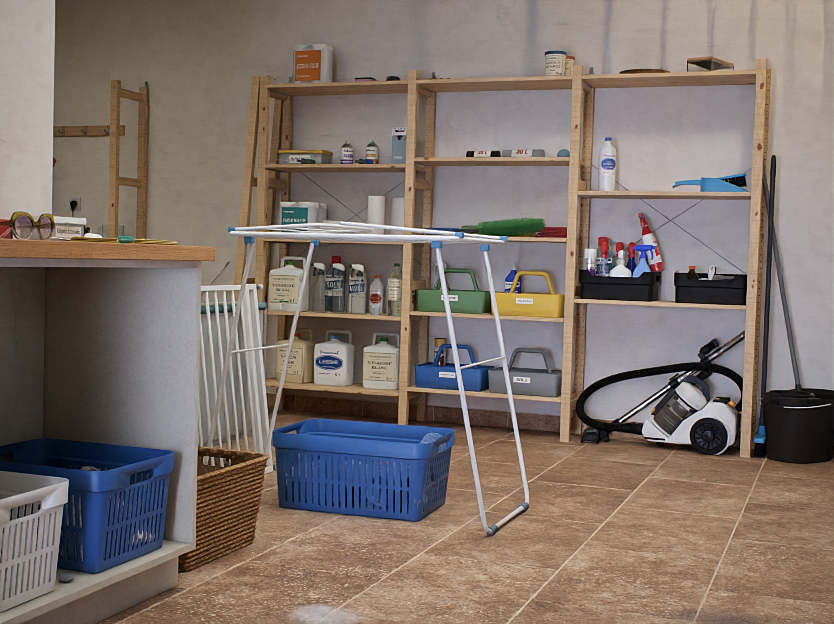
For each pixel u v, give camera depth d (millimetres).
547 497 4144
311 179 6219
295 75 6030
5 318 2880
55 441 2965
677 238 5533
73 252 2327
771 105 5360
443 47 5927
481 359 5906
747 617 2791
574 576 3110
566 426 5438
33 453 2948
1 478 2519
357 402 6150
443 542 3441
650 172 5569
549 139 5742
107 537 2603
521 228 5518
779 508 4074
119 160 6654
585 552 3372
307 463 3790
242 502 3268
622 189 5620
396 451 3679
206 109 6438
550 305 5470
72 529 2590
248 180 6004
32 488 2491
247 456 3408
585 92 5625
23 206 2966
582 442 5433
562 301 5488
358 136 6112
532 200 5783
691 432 5212
